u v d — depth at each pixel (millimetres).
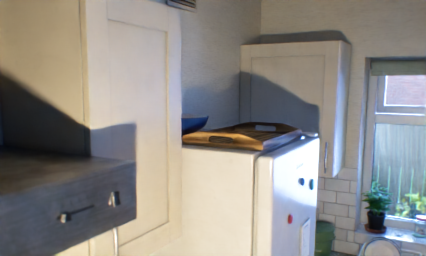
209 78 2120
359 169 2508
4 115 1113
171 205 1292
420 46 2228
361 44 2373
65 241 741
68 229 745
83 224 776
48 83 1012
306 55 2223
